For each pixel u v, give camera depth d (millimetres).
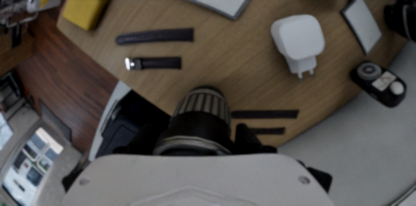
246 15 154
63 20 138
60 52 890
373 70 135
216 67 200
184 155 105
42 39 750
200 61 196
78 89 1159
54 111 1414
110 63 198
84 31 160
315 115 240
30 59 867
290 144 279
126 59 192
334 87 202
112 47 182
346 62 173
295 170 51
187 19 161
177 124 137
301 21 126
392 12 68
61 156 1604
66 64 978
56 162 1452
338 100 217
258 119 251
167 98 235
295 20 127
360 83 157
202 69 203
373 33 125
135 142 89
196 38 176
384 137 123
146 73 209
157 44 182
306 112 237
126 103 375
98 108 1296
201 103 159
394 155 92
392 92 96
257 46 178
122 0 138
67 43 845
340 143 191
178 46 183
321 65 183
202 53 189
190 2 147
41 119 1556
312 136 249
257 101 229
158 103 241
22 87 1160
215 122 142
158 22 163
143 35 170
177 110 161
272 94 220
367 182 110
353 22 127
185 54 190
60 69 1008
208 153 109
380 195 77
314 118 244
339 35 150
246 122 256
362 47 148
